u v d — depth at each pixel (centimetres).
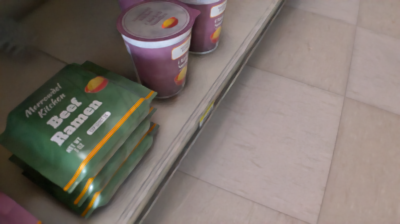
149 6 37.2
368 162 52.6
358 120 58.9
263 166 52.1
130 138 30.6
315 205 47.4
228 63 46.4
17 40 42.6
